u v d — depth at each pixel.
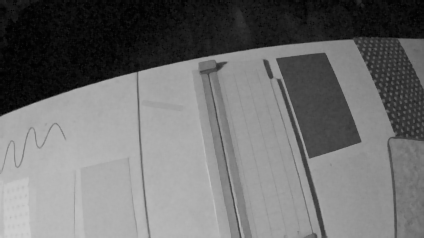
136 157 0.457
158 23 1.789
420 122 0.489
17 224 0.385
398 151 0.451
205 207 0.423
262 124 0.473
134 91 0.516
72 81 1.585
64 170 0.442
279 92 0.503
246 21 1.796
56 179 0.430
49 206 0.406
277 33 1.753
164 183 0.439
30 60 1.695
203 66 0.510
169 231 0.405
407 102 0.512
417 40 0.623
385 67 0.554
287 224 0.399
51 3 2.011
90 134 0.475
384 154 0.460
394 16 1.976
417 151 0.447
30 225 0.389
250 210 0.409
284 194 0.420
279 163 0.442
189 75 0.532
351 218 0.409
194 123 0.486
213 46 1.690
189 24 1.779
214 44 1.697
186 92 0.514
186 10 1.845
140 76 0.531
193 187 0.437
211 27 1.765
